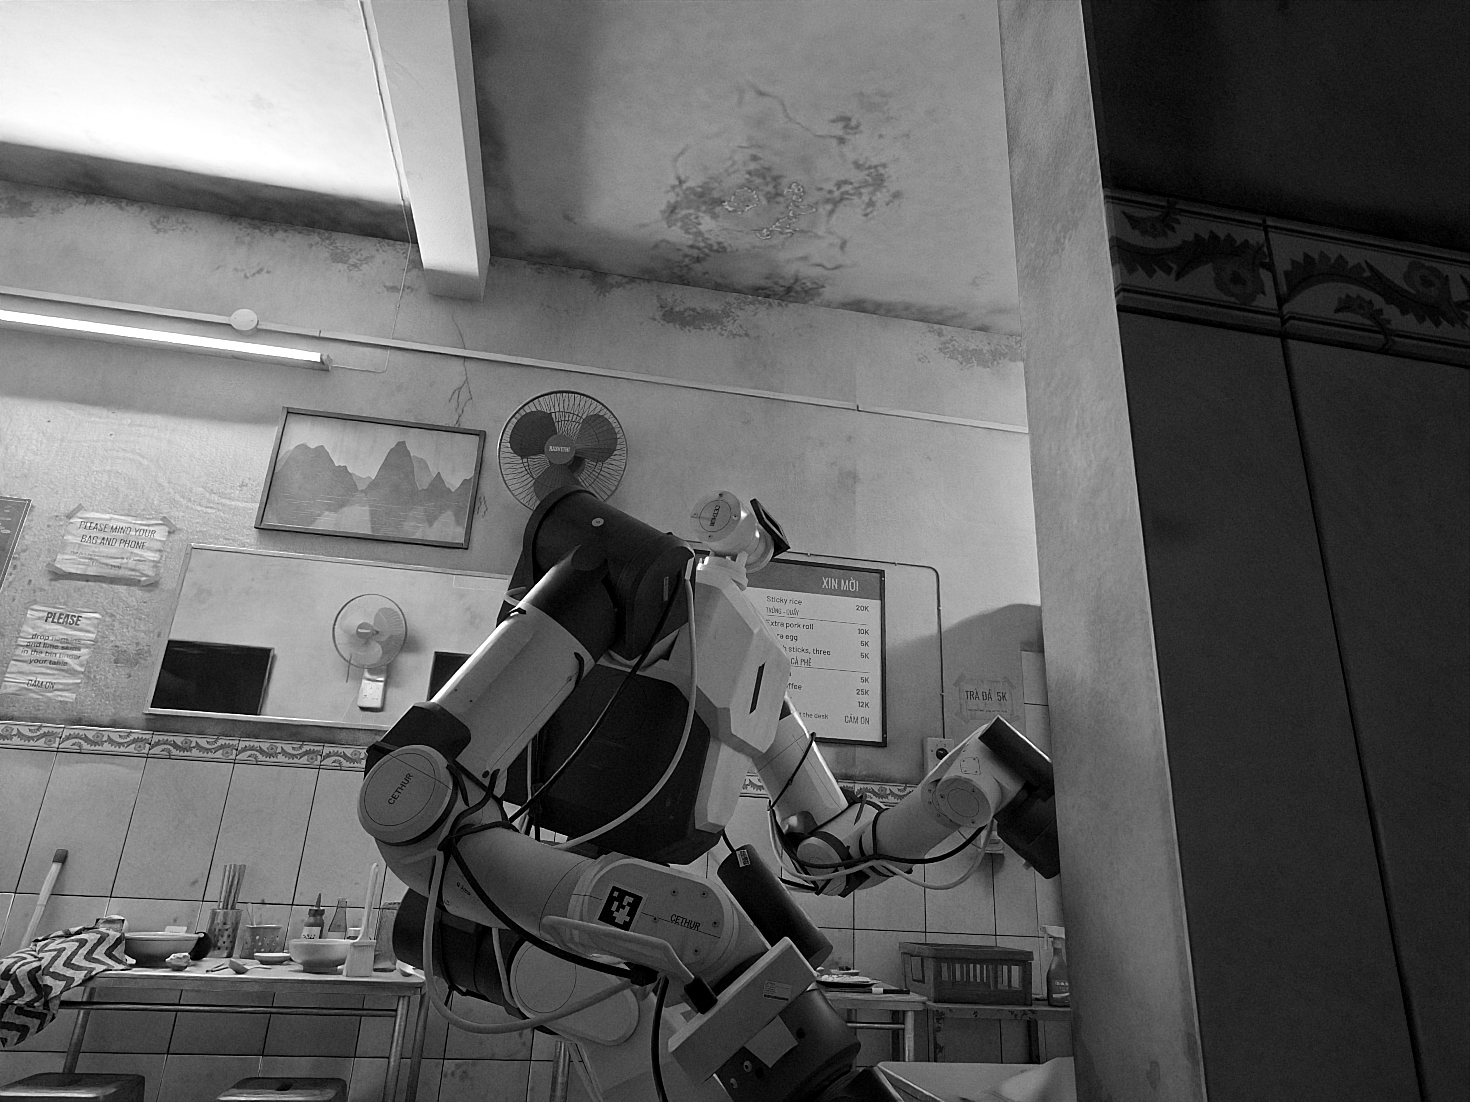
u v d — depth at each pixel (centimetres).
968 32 262.2
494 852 71.3
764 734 107.6
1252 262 51.9
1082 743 48.0
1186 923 38.7
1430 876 41.6
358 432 330.3
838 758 324.1
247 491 316.6
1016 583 360.6
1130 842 43.1
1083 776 47.5
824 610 340.4
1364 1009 38.9
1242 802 41.0
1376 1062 38.3
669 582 86.6
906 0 253.7
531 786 95.5
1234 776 41.4
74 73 290.4
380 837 71.2
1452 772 43.6
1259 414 48.7
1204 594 44.3
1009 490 374.3
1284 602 45.0
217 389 326.6
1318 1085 37.5
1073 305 53.9
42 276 328.4
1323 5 61.5
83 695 286.1
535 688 80.4
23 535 298.3
